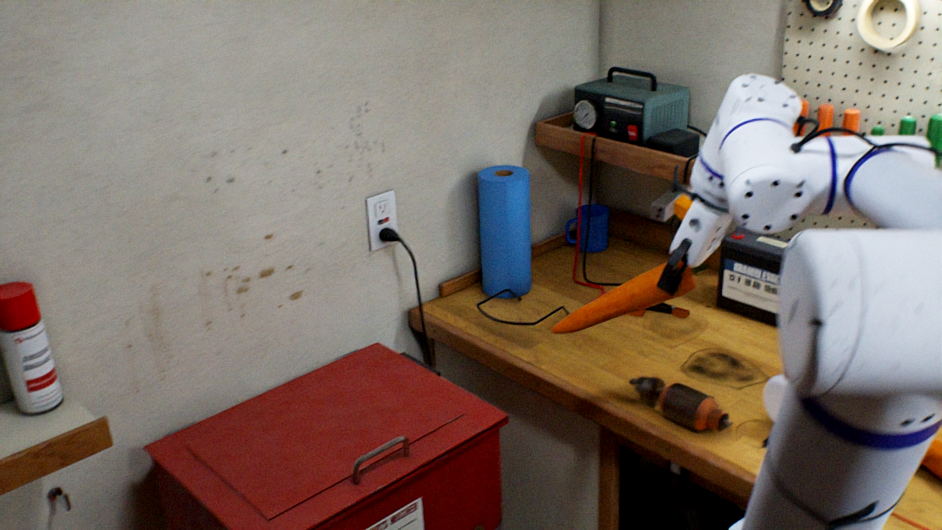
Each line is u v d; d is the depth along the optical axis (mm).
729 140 1240
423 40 1851
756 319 1915
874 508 773
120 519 1697
